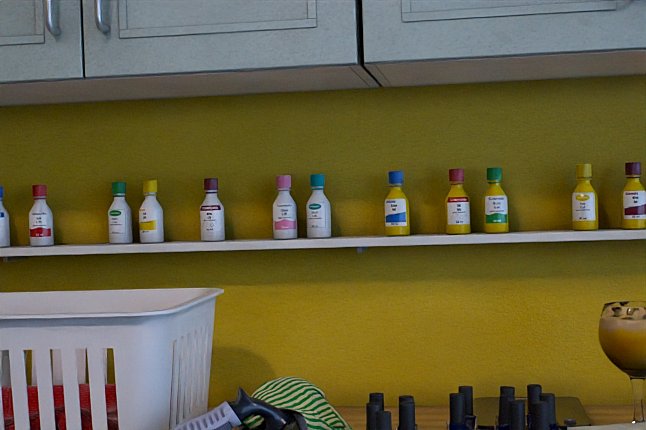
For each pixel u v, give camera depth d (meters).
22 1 1.518
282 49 1.464
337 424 1.439
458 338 1.756
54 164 1.853
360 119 1.772
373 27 1.445
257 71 1.490
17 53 1.521
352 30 1.449
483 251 1.747
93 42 1.504
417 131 1.758
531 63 1.504
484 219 1.688
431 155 1.756
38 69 1.517
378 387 1.778
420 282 1.763
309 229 1.727
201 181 1.815
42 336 1.345
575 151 1.721
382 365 1.776
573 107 1.720
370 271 1.775
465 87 1.745
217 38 1.478
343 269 1.782
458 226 1.684
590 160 1.718
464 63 1.477
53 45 1.513
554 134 1.726
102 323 1.333
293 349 1.798
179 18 1.485
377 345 1.776
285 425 1.316
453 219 1.685
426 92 1.755
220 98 1.806
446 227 1.699
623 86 1.708
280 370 1.802
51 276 1.859
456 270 1.754
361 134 1.772
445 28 1.431
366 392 1.781
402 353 1.771
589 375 1.726
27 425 1.361
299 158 1.789
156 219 1.761
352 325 1.782
